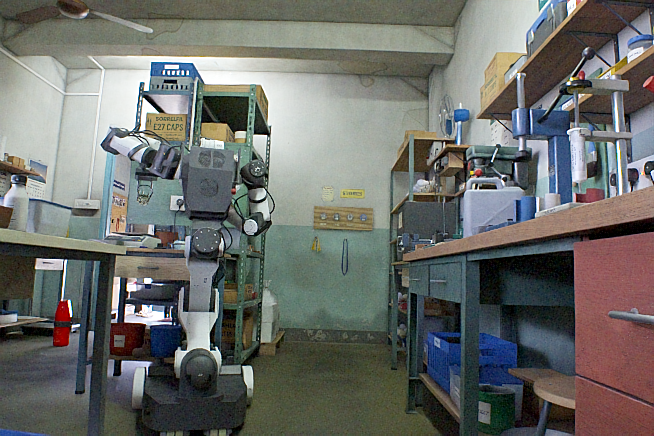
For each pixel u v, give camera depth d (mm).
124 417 2062
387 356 3981
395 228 4847
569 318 1899
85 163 4947
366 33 3990
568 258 1431
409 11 3782
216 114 3608
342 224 4836
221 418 1808
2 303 4156
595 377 681
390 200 4831
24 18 3373
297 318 4735
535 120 1143
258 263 4807
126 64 4949
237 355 2924
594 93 882
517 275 1465
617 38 1606
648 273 573
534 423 1559
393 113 5002
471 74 3434
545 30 1795
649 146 1432
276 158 4944
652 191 545
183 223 3014
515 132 1156
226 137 3187
